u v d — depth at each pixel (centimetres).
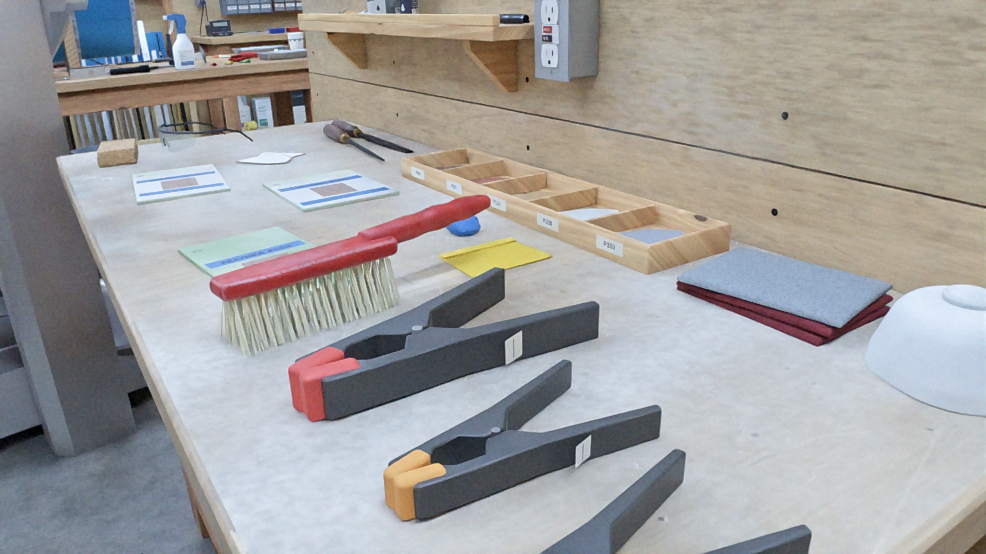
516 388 51.7
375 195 100.5
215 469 43.6
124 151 127.1
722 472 42.0
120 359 207.6
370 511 39.7
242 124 517.3
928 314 48.5
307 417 48.1
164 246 84.0
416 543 37.3
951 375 46.6
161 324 63.5
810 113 69.8
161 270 76.4
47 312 177.1
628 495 36.9
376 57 146.6
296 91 537.1
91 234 89.4
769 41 71.7
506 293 67.9
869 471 41.5
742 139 77.3
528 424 47.4
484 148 120.6
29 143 165.2
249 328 57.3
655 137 88.0
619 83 90.8
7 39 156.8
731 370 53.2
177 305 67.4
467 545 37.1
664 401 49.5
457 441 42.4
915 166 62.4
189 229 90.0
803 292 60.1
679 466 40.0
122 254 81.8
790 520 37.9
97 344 187.6
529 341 55.2
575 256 76.8
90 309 184.2
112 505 171.3
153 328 62.8
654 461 43.2
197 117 517.7
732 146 78.6
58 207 173.0
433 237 84.1
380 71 146.6
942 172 60.6
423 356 50.5
